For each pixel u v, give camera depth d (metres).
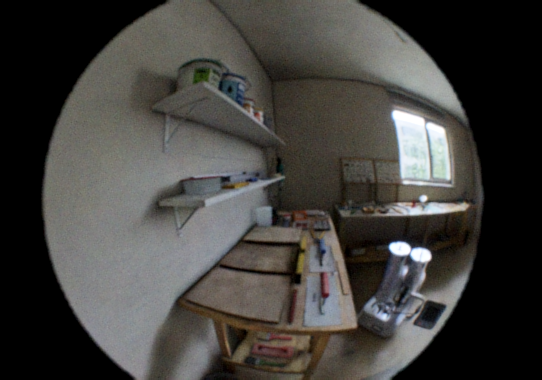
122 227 0.328
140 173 0.395
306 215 1.401
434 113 1.249
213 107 0.506
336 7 0.353
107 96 0.207
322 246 0.758
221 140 0.862
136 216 0.382
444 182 1.499
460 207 0.973
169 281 0.481
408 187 1.751
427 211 1.221
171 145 0.516
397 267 0.773
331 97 1.865
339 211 1.707
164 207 0.499
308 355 0.758
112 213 0.297
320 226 1.179
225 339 0.612
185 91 0.352
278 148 2.196
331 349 0.763
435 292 0.721
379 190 1.910
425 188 1.637
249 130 0.915
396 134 1.679
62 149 0.102
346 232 2.132
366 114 1.771
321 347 0.484
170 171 0.524
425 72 0.563
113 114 0.255
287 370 0.500
